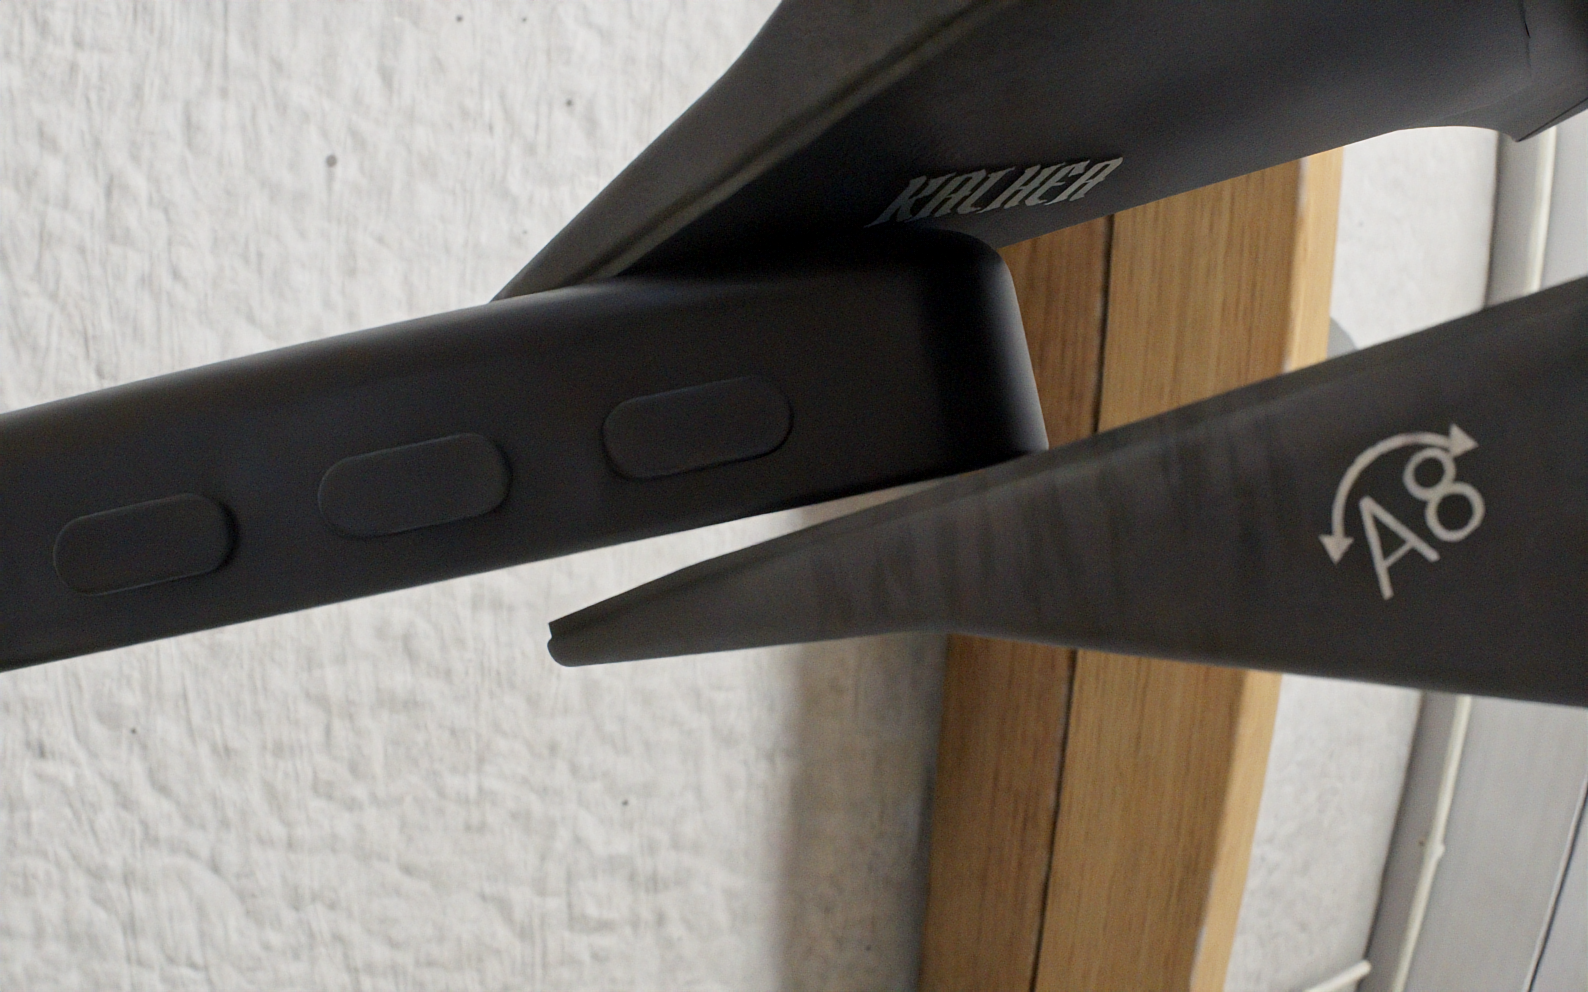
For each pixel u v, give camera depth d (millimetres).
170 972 412
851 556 66
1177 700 421
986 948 533
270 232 378
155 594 67
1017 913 511
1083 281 444
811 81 65
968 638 527
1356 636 51
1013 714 504
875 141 69
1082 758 468
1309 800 746
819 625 67
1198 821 416
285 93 369
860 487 72
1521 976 726
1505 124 117
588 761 481
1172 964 431
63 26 331
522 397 70
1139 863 443
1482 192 699
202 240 367
